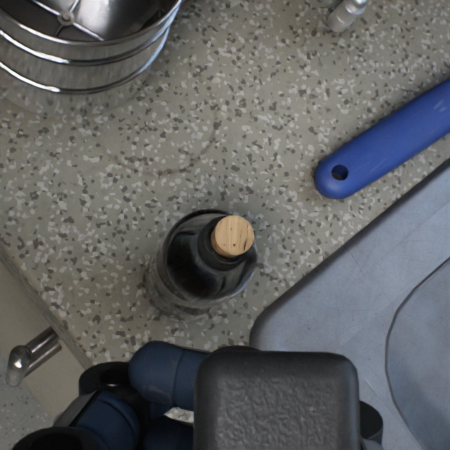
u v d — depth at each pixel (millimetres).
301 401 93
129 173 428
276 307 426
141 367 222
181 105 443
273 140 452
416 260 453
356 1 441
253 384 93
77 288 408
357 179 442
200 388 94
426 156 472
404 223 454
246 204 439
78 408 216
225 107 449
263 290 430
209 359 94
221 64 455
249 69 458
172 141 437
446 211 464
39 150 419
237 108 451
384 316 441
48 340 496
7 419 1240
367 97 472
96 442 201
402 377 621
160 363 221
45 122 423
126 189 425
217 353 95
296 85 463
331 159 445
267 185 445
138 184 427
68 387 751
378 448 187
